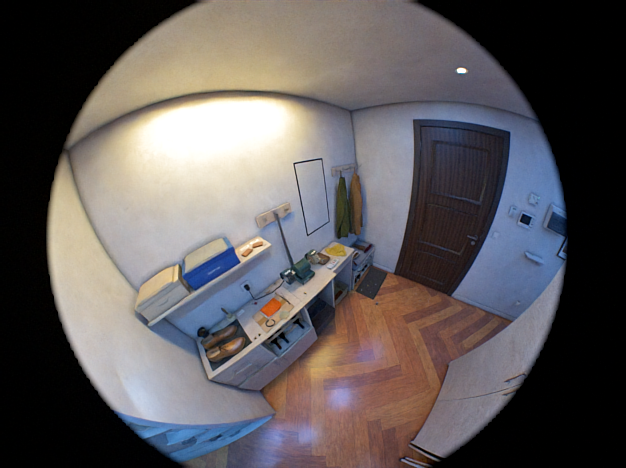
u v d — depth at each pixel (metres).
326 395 0.904
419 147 1.050
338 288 2.104
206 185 0.678
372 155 1.499
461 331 0.945
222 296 0.931
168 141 0.437
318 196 1.380
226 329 0.842
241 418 0.418
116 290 0.297
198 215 0.694
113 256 0.341
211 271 0.659
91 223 0.212
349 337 1.430
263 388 1.005
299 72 0.508
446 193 1.064
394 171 1.409
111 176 0.260
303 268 1.172
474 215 0.884
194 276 0.596
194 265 0.591
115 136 0.200
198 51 0.155
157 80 0.168
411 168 1.243
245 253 0.829
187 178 0.587
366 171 1.674
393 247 1.910
